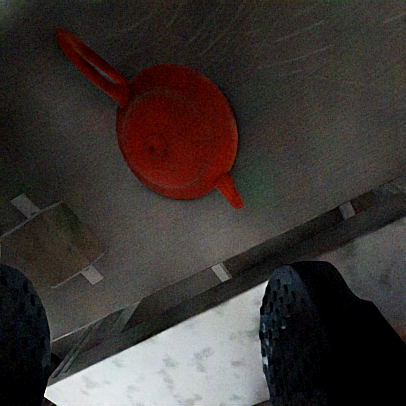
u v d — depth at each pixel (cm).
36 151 21.2
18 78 19.2
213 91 15.3
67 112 19.8
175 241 24.3
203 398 38.7
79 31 17.9
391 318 30.3
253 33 17.2
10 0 17.9
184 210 22.9
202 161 15.2
